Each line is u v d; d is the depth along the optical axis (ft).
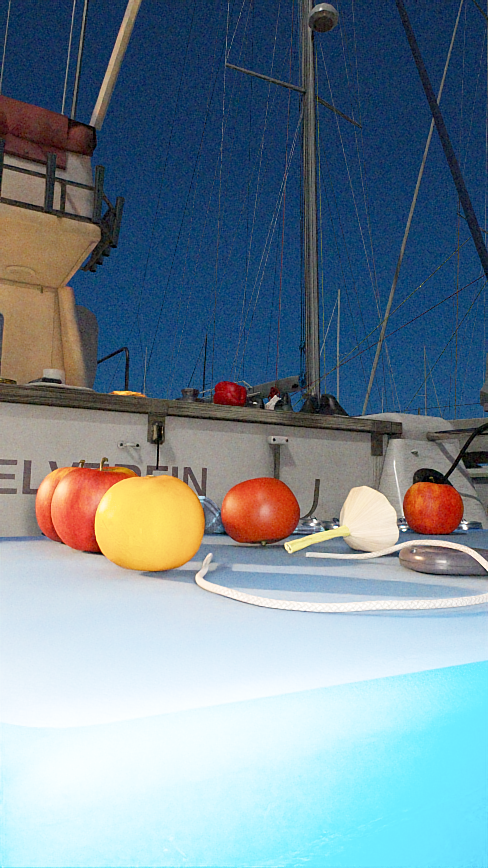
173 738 0.430
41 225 10.483
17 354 13.342
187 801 0.421
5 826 0.376
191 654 0.566
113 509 1.025
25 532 3.857
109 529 1.021
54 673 0.501
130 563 1.027
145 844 0.405
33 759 0.392
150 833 0.407
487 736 0.565
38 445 3.934
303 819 0.464
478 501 5.425
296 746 0.469
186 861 0.418
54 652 0.562
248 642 0.615
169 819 0.414
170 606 0.791
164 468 4.338
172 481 1.070
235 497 1.591
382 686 0.531
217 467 4.544
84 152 10.877
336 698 0.504
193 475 4.443
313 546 1.692
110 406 4.133
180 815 0.418
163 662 0.538
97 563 1.210
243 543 1.725
